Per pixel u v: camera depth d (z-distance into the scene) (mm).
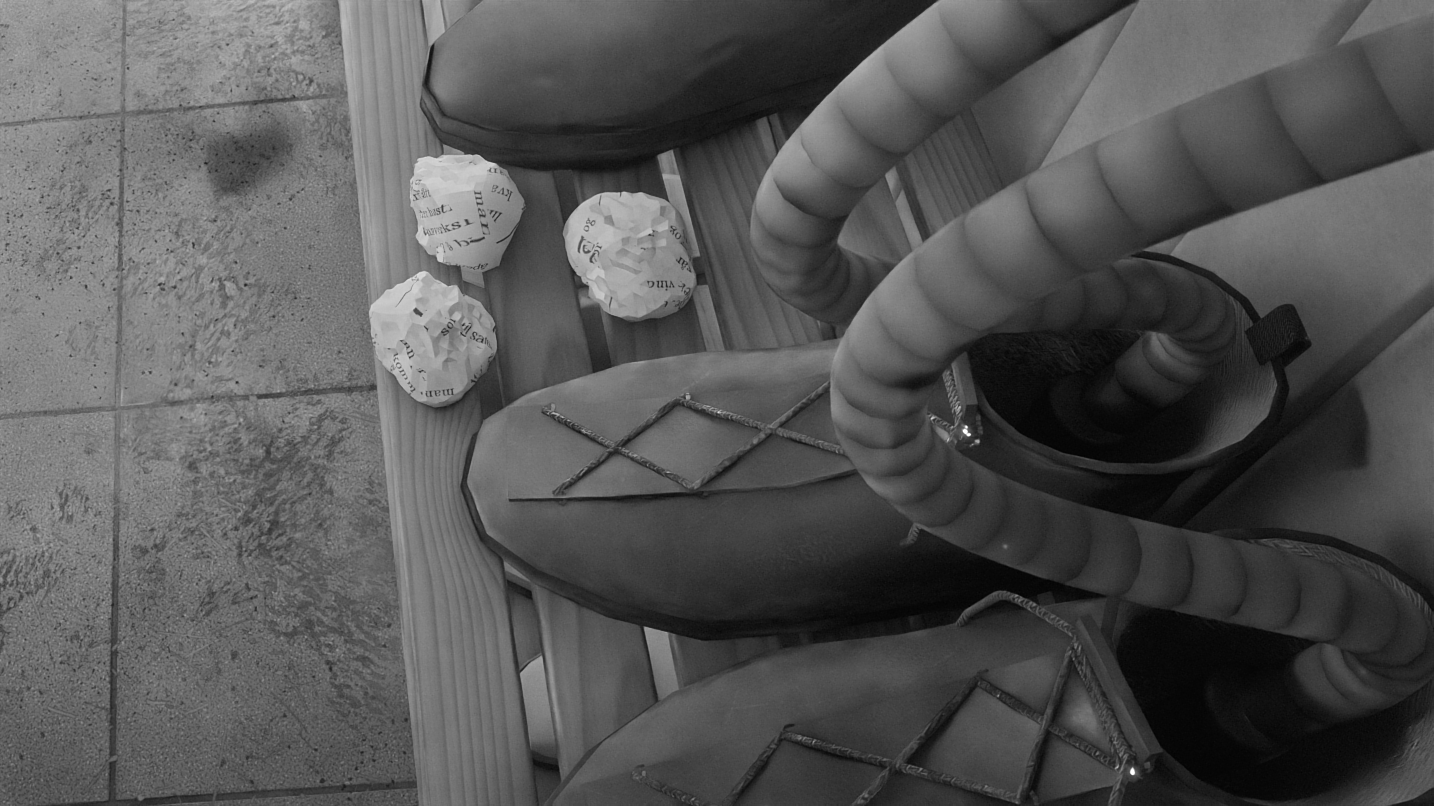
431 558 723
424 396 744
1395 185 530
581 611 702
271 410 1241
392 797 1053
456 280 815
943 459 423
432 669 692
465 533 729
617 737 622
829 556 626
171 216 1366
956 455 432
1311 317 583
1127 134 322
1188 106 315
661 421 670
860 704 583
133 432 1240
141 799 1067
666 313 765
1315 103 293
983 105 860
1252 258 618
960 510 429
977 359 663
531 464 679
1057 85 770
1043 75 784
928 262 359
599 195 786
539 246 823
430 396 743
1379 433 550
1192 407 613
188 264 1334
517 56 821
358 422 1227
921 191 821
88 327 1305
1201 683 551
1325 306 574
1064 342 643
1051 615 529
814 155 397
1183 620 578
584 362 778
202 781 1071
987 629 581
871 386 387
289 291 1307
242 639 1129
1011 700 545
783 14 777
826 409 636
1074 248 328
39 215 1381
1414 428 532
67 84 1472
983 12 354
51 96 1465
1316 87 293
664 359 705
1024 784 531
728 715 602
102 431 1244
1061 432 614
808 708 591
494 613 705
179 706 1104
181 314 1304
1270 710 530
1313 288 580
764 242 432
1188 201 310
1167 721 571
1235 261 630
